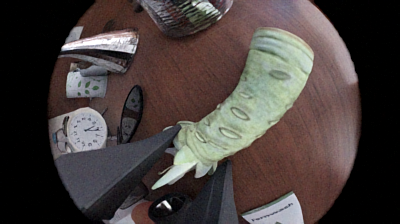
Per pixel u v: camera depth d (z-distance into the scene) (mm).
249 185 77
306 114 53
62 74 119
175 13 53
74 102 270
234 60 69
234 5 58
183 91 90
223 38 69
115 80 148
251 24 58
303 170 55
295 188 58
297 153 58
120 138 112
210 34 72
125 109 118
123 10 143
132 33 98
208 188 60
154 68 101
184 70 86
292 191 58
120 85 139
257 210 72
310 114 51
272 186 68
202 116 86
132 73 120
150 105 110
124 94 135
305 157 55
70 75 86
